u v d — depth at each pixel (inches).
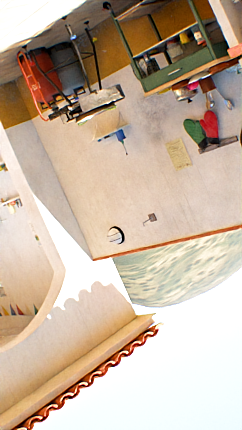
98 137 240.13
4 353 244.91
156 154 234.03
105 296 283.29
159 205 243.05
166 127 225.82
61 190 278.27
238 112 202.95
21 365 248.80
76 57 242.04
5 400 240.95
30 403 237.63
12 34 185.63
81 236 280.79
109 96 199.66
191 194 230.12
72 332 268.00
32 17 175.62
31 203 271.01
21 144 268.78
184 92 201.25
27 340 252.90
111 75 233.65
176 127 222.75
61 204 276.87
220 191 220.61
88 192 267.84
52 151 273.41
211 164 218.71
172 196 236.76
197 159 222.02
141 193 247.06
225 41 183.49
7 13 159.48
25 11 165.52
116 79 232.78
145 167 240.30
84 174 265.16
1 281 345.45
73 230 278.53
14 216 312.22
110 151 249.59
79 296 273.98
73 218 279.75
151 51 198.79
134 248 261.99
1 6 150.52
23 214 306.28
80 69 238.26
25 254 318.62
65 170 272.43
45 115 267.45
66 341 265.12
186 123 216.84
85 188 268.15
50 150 274.06
